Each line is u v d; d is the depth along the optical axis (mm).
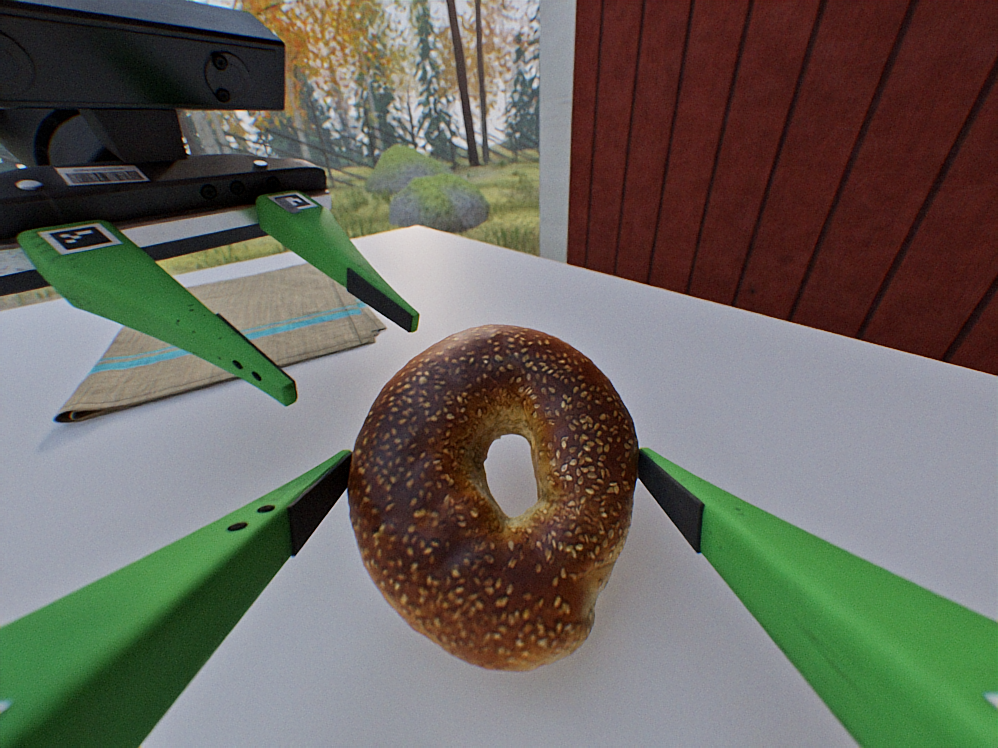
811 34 510
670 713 101
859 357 238
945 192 466
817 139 543
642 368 244
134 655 50
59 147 155
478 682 109
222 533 74
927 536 137
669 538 143
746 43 568
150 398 247
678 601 124
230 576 68
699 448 182
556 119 893
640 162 768
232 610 69
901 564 129
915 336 534
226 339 119
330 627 125
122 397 248
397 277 447
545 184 996
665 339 275
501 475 176
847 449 175
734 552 76
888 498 152
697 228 724
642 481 121
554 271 426
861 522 144
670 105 684
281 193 186
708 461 174
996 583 122
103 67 128
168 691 55
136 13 129
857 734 50
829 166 543
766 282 662
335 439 205
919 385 211
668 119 695
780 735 96
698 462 174
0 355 331
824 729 96
